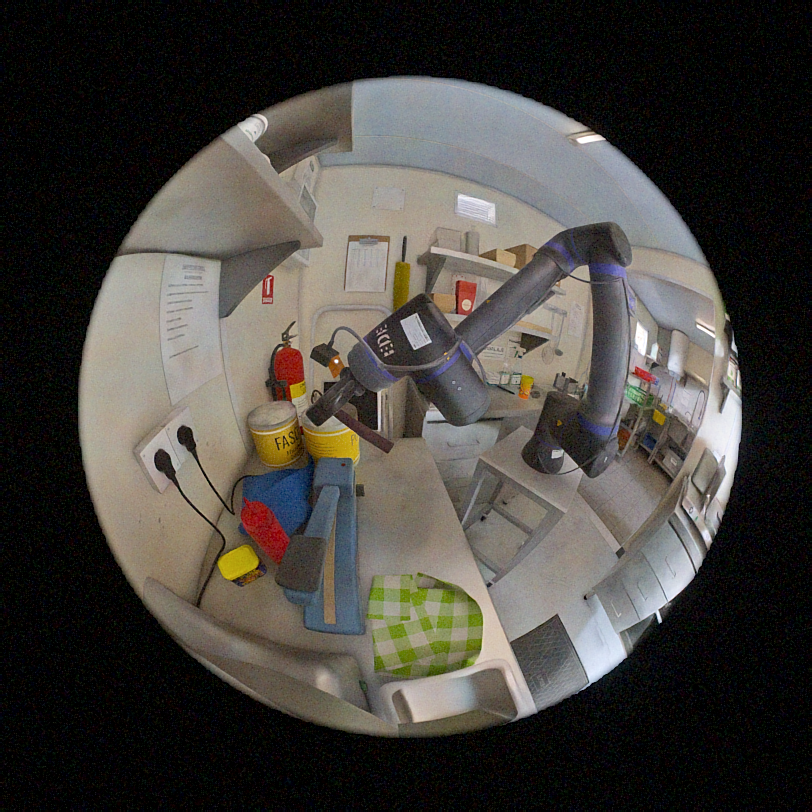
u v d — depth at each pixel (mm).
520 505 1455
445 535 394
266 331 644
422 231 894
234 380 462
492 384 1253
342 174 614
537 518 1311
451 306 898
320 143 159
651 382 1309
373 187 706
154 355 148
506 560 1019
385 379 343
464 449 1045
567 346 1376
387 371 330
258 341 592
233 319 414
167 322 165
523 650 389
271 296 627
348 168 594
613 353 331
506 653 130
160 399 176
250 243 253
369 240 869
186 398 259
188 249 131
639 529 631
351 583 226
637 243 426
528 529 1030
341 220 787
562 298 1183
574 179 302
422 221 863
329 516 261
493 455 791
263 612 164
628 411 1484
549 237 946
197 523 226
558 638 370
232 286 319
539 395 1164
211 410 354
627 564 382
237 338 454
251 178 65
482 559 879
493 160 448
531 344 1184
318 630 142
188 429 224
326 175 593
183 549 147
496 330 434
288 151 145
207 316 295
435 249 726
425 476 564
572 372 1502
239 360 482
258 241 259
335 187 660
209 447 336
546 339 1044
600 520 1132
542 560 962
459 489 1186
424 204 807
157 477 130
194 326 255
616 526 1005
